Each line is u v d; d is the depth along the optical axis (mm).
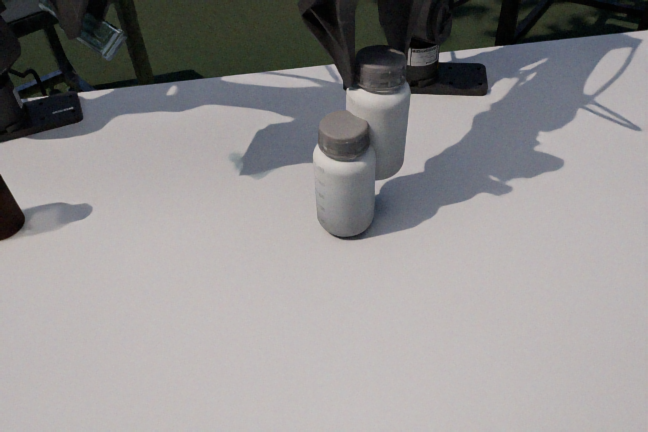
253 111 780
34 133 764
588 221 608
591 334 509
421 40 748
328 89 811
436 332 518
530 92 785
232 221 631
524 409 462
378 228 614
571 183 651
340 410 469
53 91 2448
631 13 2820
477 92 779
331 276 569
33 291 572
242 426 462
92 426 468
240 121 765
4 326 543
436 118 751
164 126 764
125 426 466
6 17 1398
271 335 523
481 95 782
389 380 486
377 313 535
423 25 697
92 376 501
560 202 630
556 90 786
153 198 663
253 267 582
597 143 700
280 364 501
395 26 530
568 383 477
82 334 532
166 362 508
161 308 550
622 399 465
